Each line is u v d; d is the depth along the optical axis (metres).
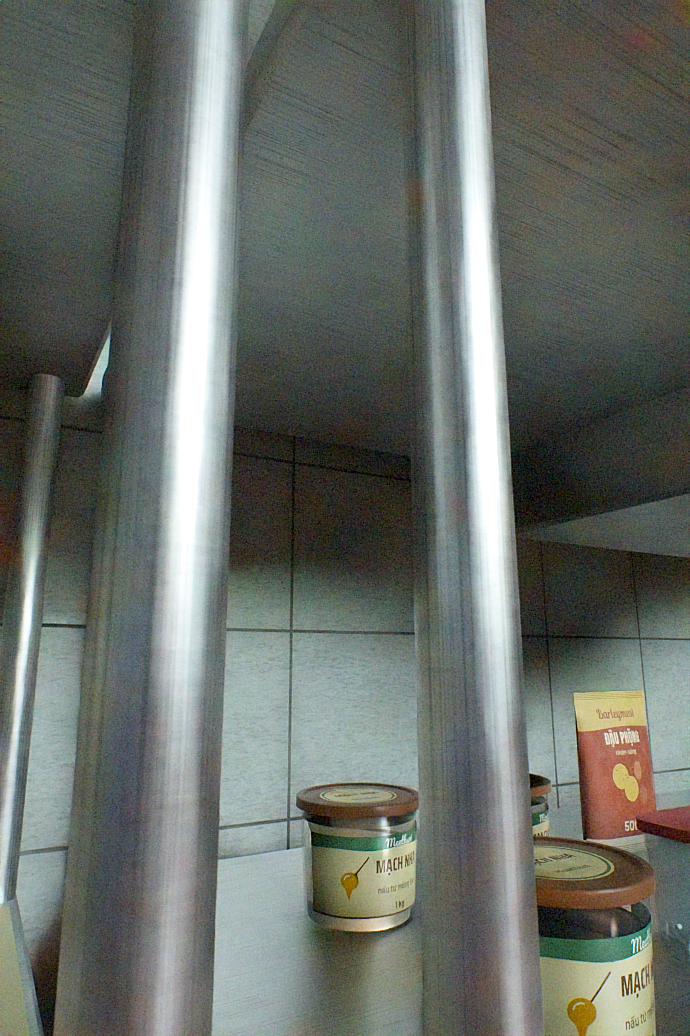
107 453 0.182
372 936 0.563
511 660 0.220
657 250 0.528
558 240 0.515
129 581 0.168
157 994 0.150
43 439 0.739
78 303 0.605
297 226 0.498
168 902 0.155
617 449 0.871
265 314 0.625
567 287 0.581
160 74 0.202
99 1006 0.148
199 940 0.159
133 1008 0.148
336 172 0.443
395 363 0.729
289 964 0.512
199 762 0.166
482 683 0.214
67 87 0.377
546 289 0.584
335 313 0.623
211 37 0.208
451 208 0.253
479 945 0.198
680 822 0.527
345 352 0.702
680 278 0.567
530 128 0.407
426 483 0.236
